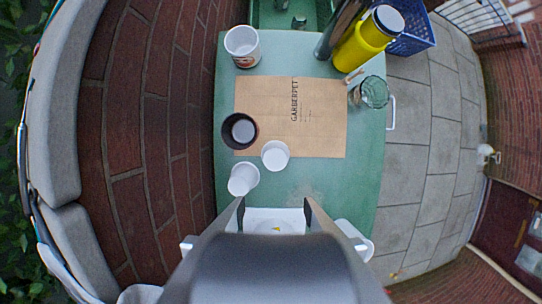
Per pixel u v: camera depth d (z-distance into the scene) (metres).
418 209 1.157
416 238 1.200
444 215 1.186
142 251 0.201
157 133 0.262
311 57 0.439
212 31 0.449
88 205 0.117
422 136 1.073
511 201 0.672
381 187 1.114
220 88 0.444
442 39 0.958
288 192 0.490
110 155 0.159
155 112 0.251
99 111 0.135
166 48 0.251
